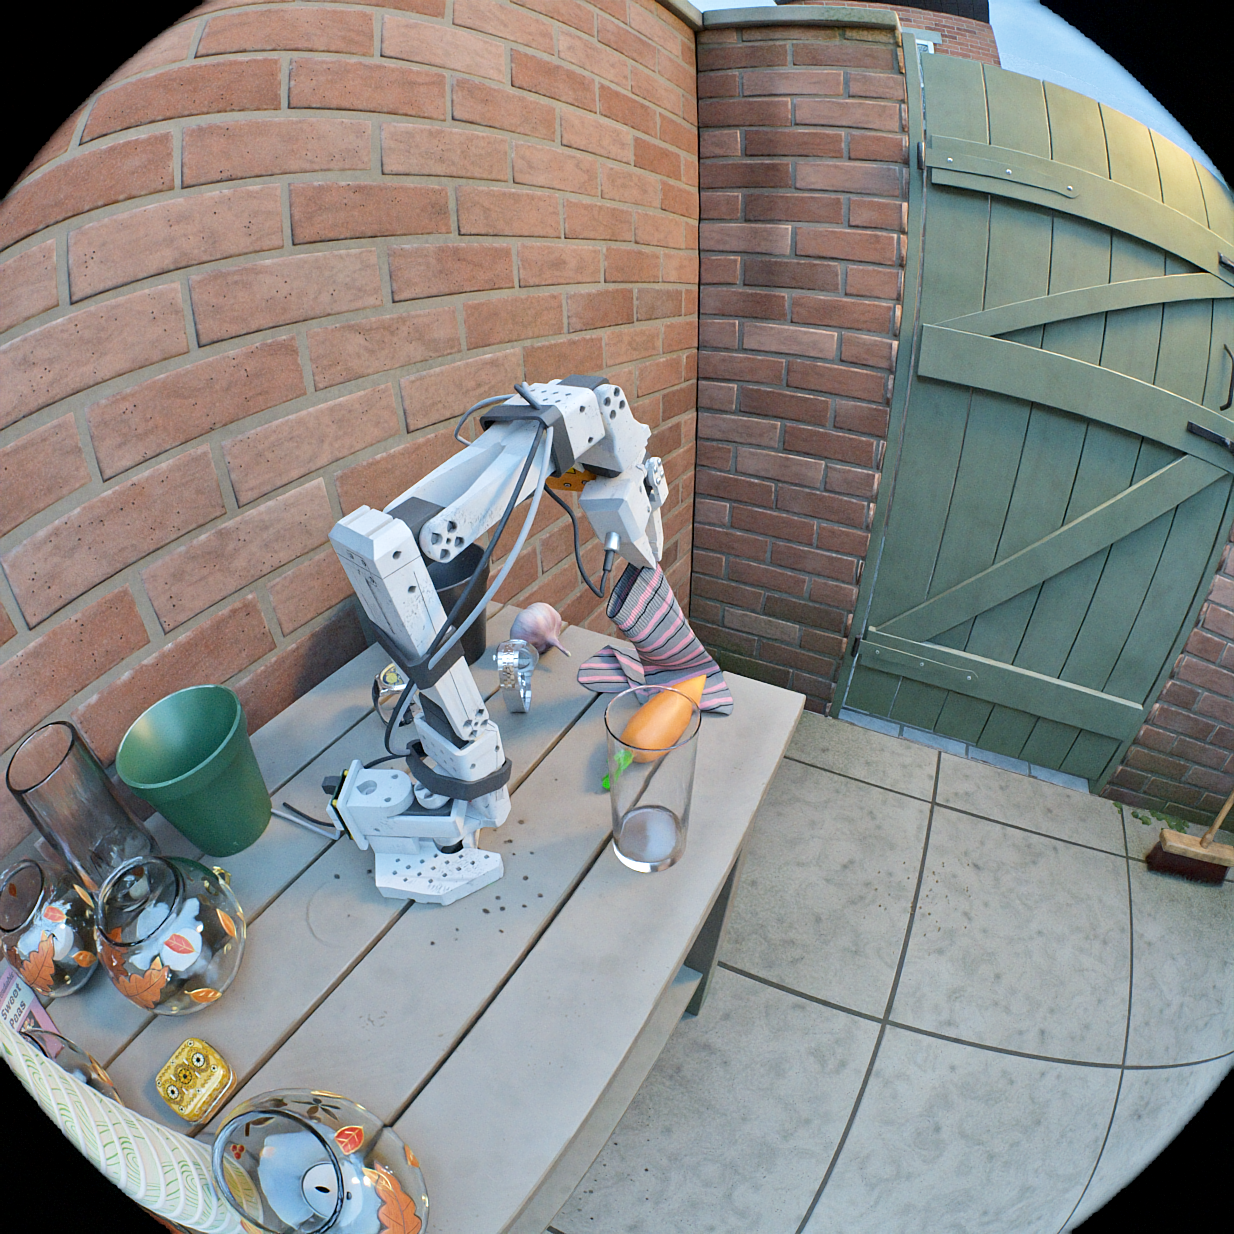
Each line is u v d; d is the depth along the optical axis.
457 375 0.642
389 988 0.304
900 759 1.425
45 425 0.261
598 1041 0.282
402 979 0.311
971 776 1.351
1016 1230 0.379
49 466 0.275
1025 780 1.314
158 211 0.270
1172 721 1.017
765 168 0.936
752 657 1.616
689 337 1.179
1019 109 0.597
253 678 0.505
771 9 0.676
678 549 1.449
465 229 0.566
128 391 0.318
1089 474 0.924
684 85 0.840
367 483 0.575
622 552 0.426
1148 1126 0.421
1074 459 0.930
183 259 0.313
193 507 0.404
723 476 1.377
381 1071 0.256
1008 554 1.108
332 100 0.348
